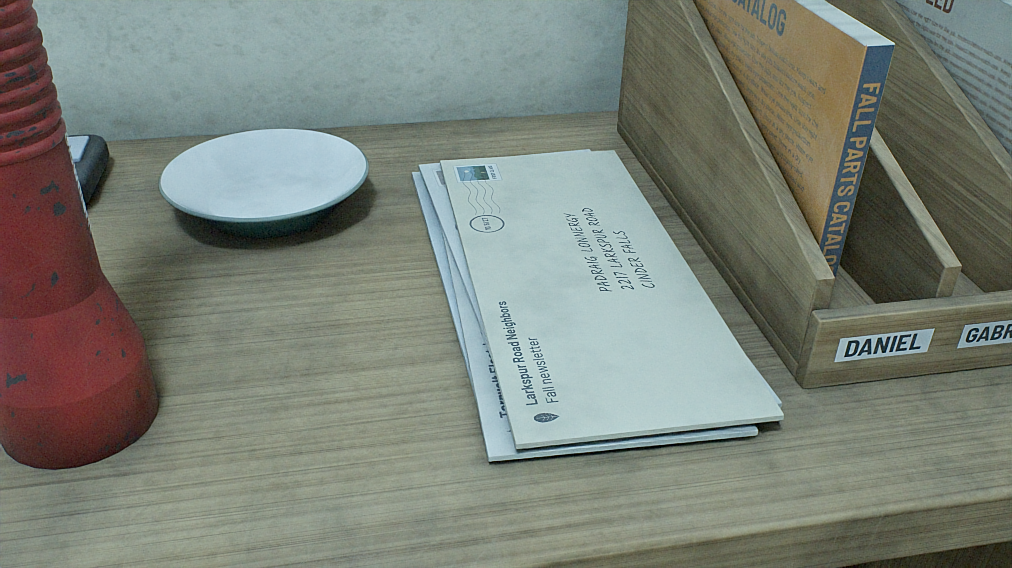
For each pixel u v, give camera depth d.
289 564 0.304
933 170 0.463
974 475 0.345
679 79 0.487
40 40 0.283
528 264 0.442
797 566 0.337
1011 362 0.399
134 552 0.307
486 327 0.399
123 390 0.338
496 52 0.596
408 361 0.396
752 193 0.414
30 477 0.335
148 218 0.495
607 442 0.348
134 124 0.576
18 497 0.327
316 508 0.325
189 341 0.405
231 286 0.442
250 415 0.365
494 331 0.396
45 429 0.327
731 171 0.433
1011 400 0.381
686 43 0.473
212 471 0.339
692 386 0.368
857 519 0.329
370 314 0.424
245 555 0.307
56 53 0.544
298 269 0.455
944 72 0.456
